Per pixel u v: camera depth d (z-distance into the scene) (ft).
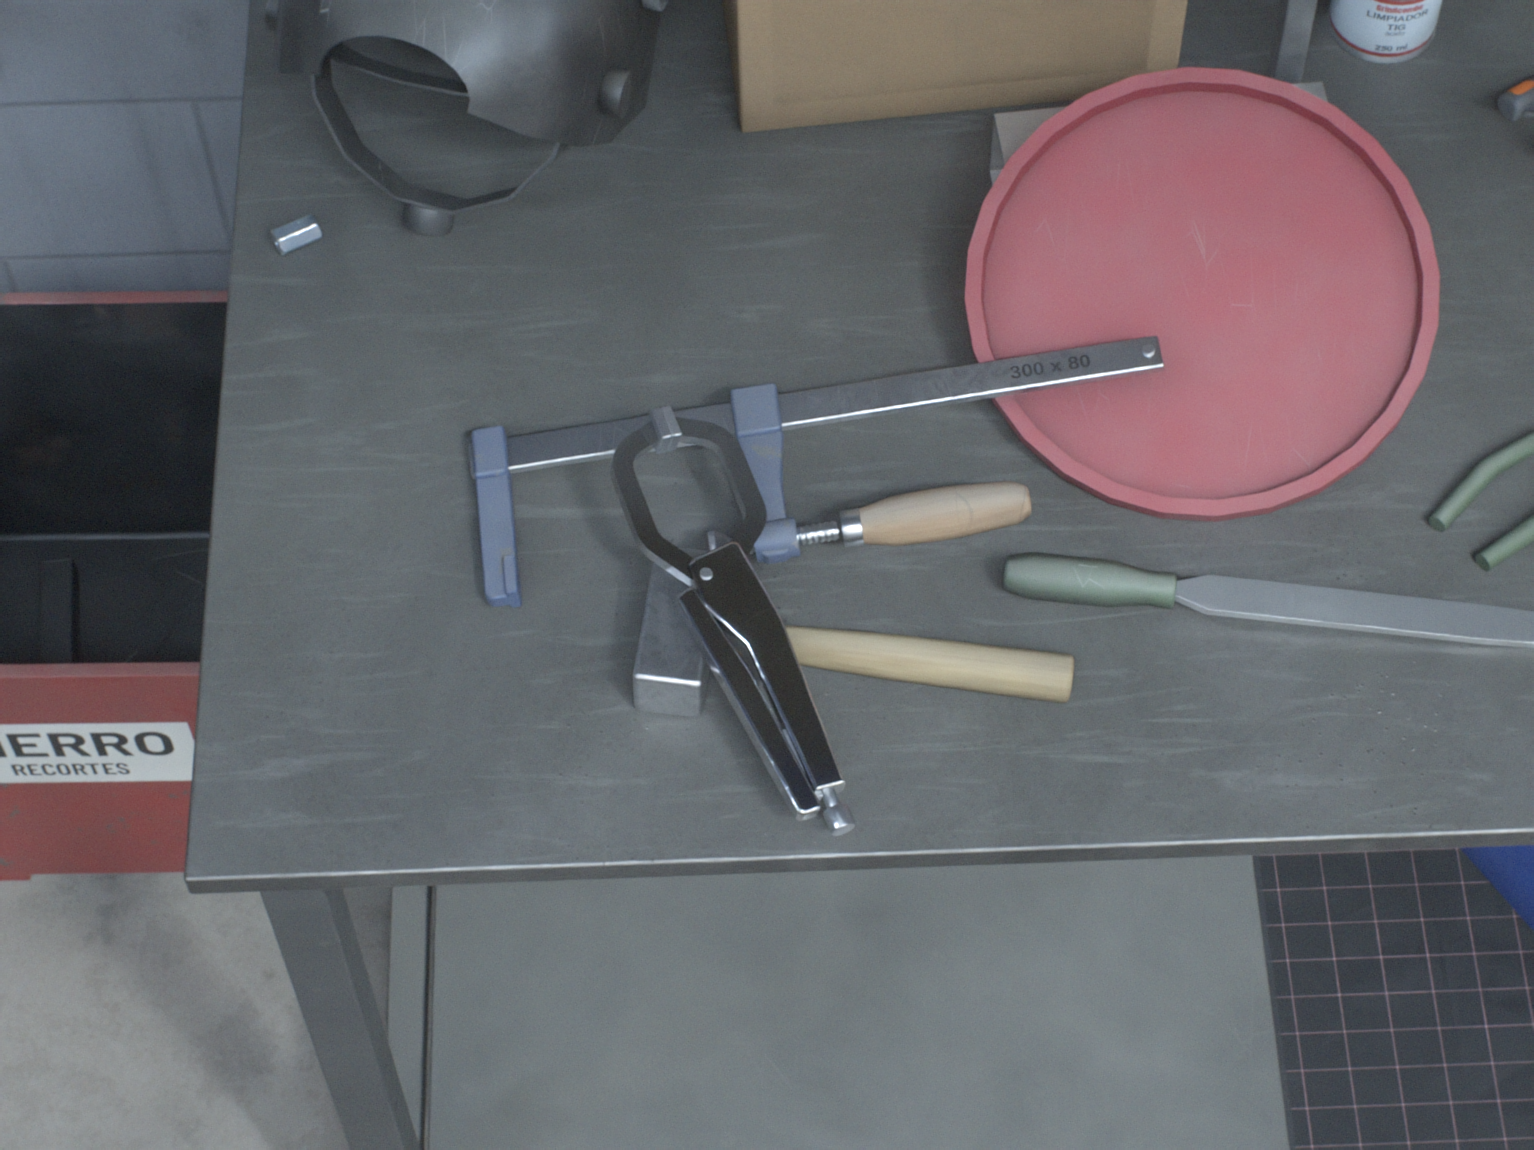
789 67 6.674
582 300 6.603
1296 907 8.202
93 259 8.726
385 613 6.191
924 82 6.775
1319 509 6.330
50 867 8.914
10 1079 8.810
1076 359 6.321
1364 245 6.419
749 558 6.262
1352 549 6.279
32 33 7.920
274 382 6.488
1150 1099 7.918
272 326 6.564
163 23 7.908
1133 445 6.336
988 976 8.097
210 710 6.073
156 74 8.073
